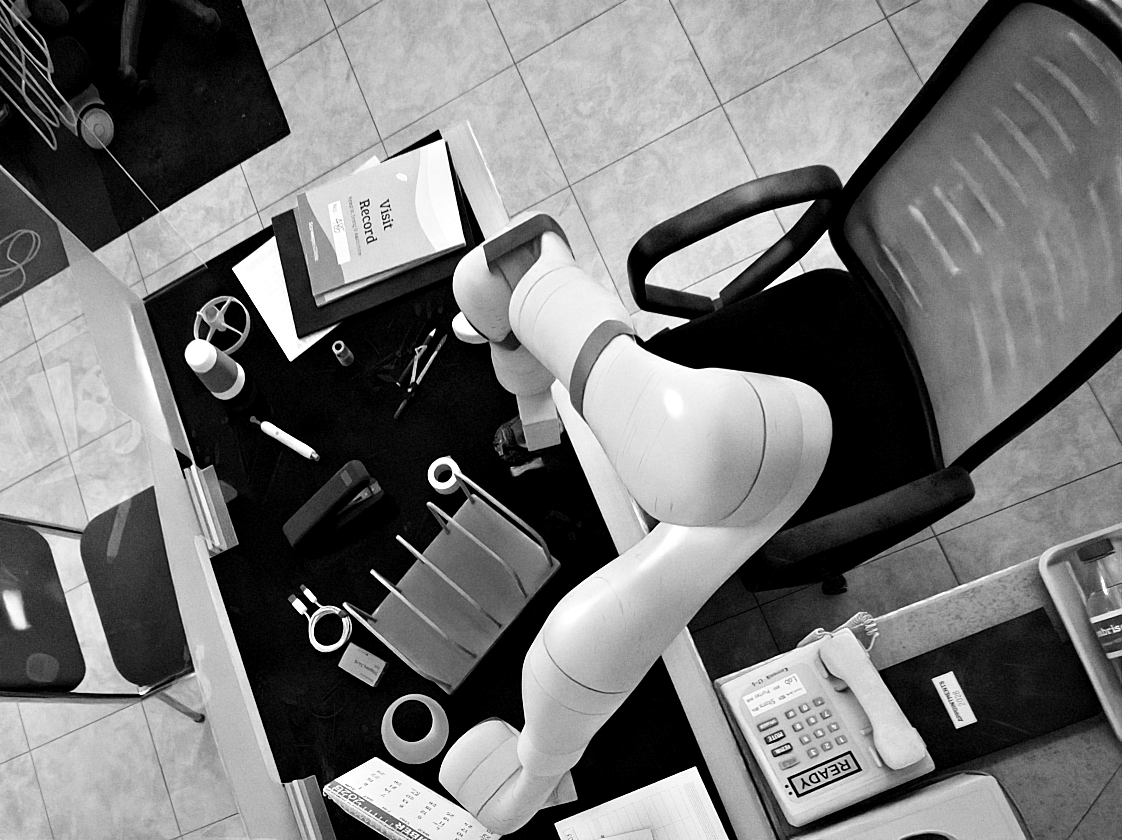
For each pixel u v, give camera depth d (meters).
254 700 1.203
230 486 1.233
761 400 0.417
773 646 1.720
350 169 2.072
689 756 1.031
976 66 0.943
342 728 1.155
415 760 1.117
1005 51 0.904
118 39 2.292
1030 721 0.940
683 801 1.025
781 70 1.809
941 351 1.159
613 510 1.088
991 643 0.956
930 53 1.730
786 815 0.992
